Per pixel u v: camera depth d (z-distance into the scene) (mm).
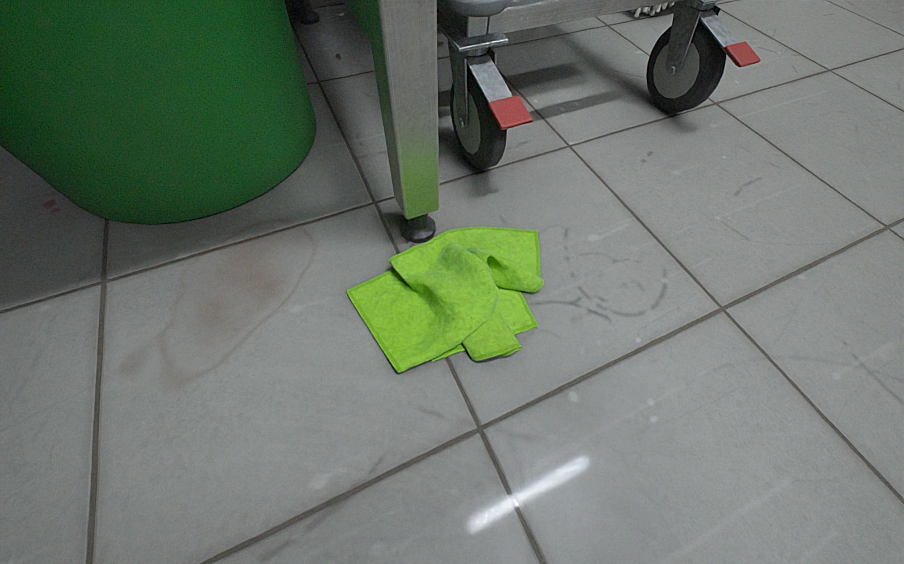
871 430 339
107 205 404
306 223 445
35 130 320
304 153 499
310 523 284
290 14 735
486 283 352
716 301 408
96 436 311
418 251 406
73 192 395
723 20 800
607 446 323
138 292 386
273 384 340
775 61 710
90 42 278
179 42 310
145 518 282
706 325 392
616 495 302
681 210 483
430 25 250
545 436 325
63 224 430
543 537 285
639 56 699
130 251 413
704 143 562
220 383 339
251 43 362
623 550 283
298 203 462
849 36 782
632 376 358
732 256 444
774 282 426
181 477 297
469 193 484
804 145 569
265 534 279
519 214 467
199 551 272
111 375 339
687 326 390
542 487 303
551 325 384
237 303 383
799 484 312
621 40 731
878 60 729
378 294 392
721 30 496
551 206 477
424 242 437
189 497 290
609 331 383
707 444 327
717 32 493
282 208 457
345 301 390
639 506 299
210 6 315
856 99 647
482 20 389
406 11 237
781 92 650
